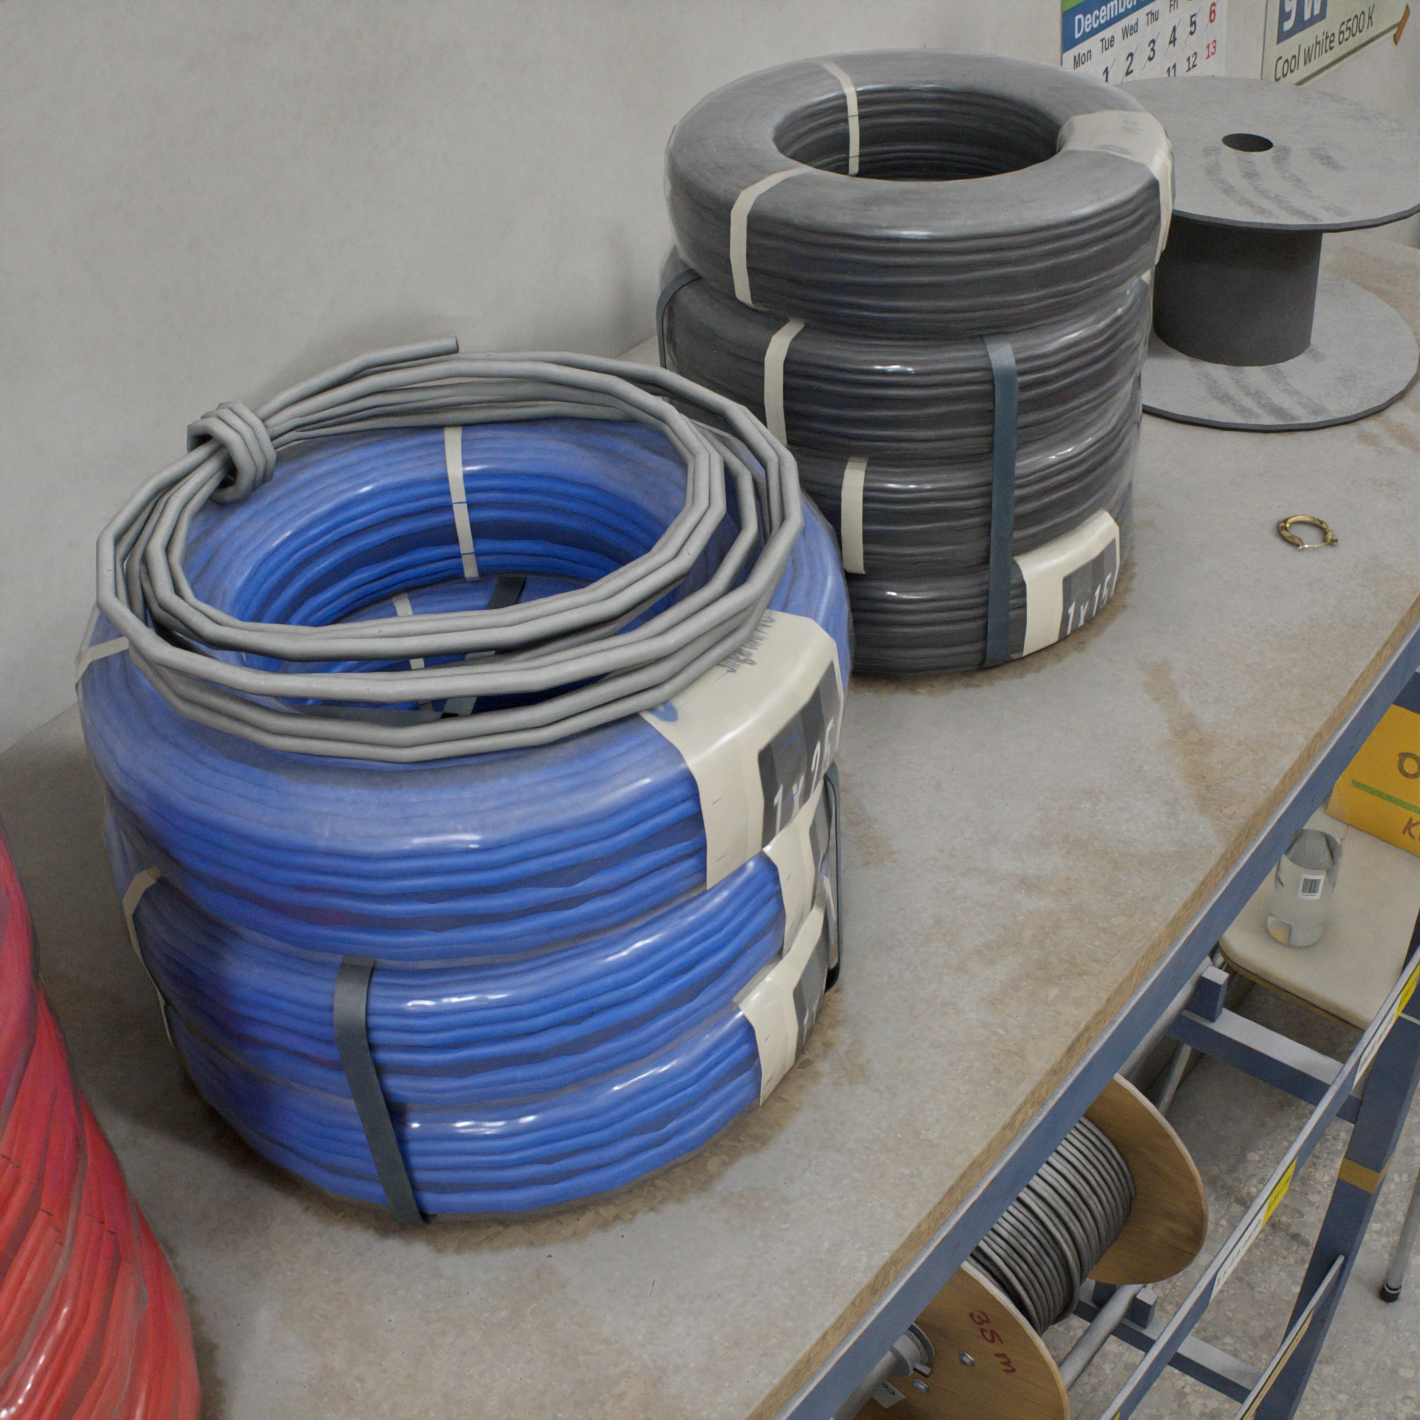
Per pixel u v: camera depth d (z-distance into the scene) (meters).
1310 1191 2.513
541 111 0.898
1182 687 0.729
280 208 0.791
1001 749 0.706
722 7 0.976
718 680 0.479
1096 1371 2.316
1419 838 2.364
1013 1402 1.214
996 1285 1.221
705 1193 0.552
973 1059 0.587
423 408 0.575
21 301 0.701
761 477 0.541
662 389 0.577
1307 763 0.707
